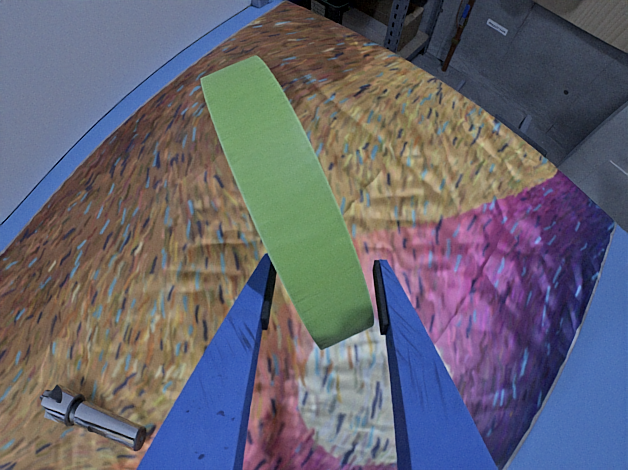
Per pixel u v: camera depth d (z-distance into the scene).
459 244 0.330
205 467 0.066
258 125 0.099
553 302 0.310
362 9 1.234
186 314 0.300
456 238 0.332
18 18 0.231
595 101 1.034
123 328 0.292
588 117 1.101
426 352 0.098
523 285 0.316
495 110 1.352
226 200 0.340
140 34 0.344
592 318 0.304
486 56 1.260
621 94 0.950
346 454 0.260
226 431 0.074
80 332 0.287
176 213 0.334
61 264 0.310
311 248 0.100
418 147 0.368
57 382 0.267
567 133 1.232
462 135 0.377
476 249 0.329
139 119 0.375
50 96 0.295
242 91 0.105
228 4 0.422
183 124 0.372
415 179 0.354
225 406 0.080
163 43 0.383
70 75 0.300
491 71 1.302
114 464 0.244
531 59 1.115
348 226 0.334
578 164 1.126
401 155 0.364
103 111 0.374
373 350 0.294
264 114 0.100
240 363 0.092
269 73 0.108
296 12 0.447
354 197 0.345
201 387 0.084
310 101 0.386
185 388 0.084
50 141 0.328
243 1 0.439
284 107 0.100
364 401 0.278
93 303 0.298
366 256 0.324
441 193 0.349
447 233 0.334
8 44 0.236
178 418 0.076
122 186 0.343
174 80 0.397
